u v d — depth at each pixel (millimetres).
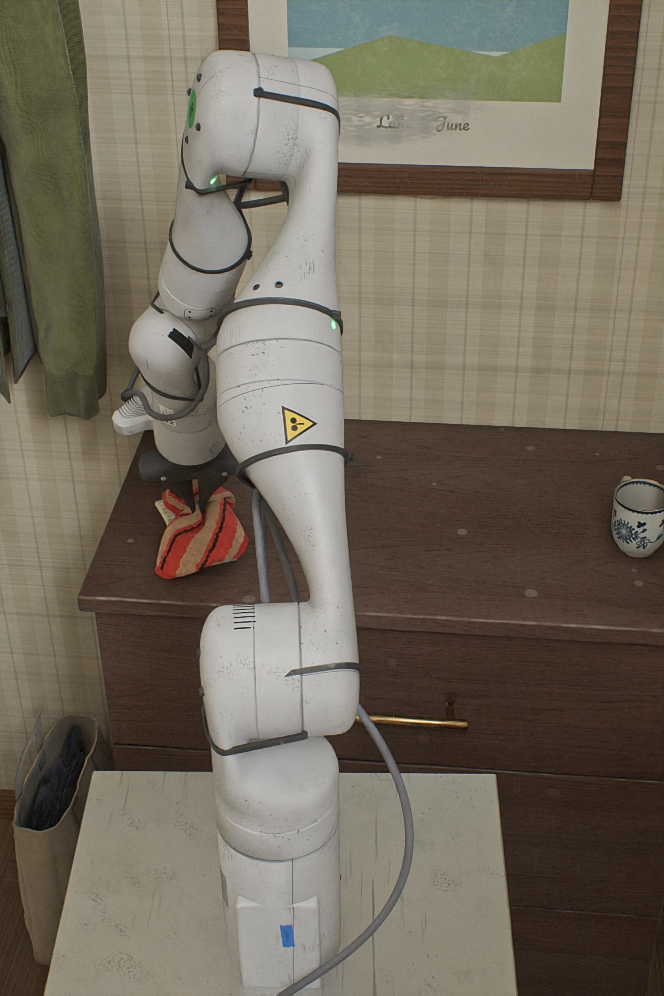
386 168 1659
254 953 1091
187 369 1338
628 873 1748
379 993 1107
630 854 1729
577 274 1732
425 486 1745
